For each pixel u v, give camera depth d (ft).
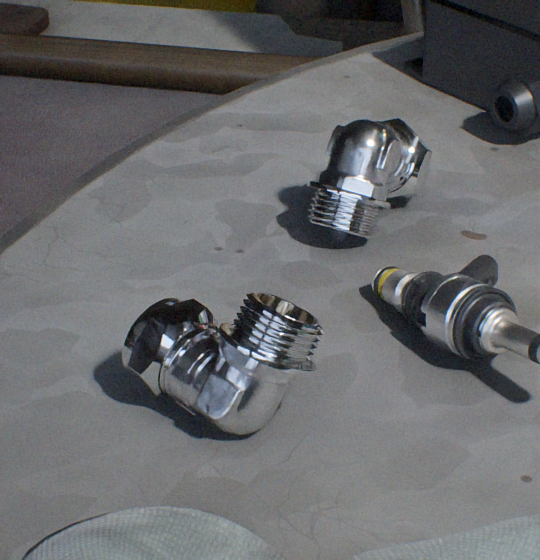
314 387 1.368
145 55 4.367
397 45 2.066
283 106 1.891
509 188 1.706
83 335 1.438
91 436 1.302
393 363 1.403
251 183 1.711
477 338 1.359
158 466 1.268
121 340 1.431
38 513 1.214
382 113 1.876
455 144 1.802
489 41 1.841
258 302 1.260
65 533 1.039
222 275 1.536
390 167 1.577
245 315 1.265
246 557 1.056
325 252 1.578
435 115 1.872
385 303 1.493
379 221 1.637
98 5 5.159
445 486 1.248
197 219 1.637
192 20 5.048
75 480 1.251
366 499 1.233
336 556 1.173
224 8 6.124
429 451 1.289
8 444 1.291
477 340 1.360
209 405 1.277
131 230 1.615
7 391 1.358
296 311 1.306
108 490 1.240
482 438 1.305
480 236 1.611
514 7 1.855
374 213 1.563
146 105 4.328
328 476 1.258
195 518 1.050
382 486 1.248
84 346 1.422
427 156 1.637
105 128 4.195
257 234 1.610
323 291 1.511
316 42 4.892
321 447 1.292
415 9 3.767
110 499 1.230
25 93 4.392
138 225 1.624
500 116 1.782
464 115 1.873
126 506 1.223
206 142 1.800
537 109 1.752
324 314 1.474
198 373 1.289
